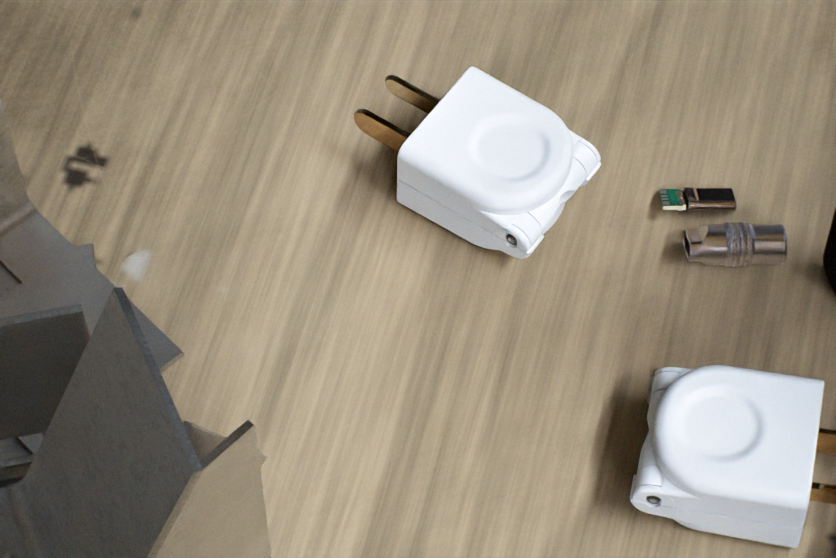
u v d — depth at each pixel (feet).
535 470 1.586
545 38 1.806
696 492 1.508
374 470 1.586
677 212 1.710
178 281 1.675
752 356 1.639
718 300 1.666
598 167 1.692
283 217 1.708
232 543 1.466
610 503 1.572
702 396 1.542
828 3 1.827
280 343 1.645
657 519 1.565
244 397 1.620
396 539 1.556
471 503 1.572
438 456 1.593
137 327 1.255
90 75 1.785
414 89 1.715
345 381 1.627
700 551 1.551
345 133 1.752
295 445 1.598
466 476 1.584
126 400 1.263
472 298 1.667
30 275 1.659
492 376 1.629
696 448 1.520
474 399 1.619
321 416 1.611
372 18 1.817
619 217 1.708
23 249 1.674
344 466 1.588
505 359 1.637
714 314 1.659
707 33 1.809
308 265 1.683
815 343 1.645
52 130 1.754
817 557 1.548
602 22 1.815
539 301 1.666
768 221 1.706
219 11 1.822
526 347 1.643
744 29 1.811
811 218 1.707
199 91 1.776
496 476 1.584
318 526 1.562
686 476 1.506
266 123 1.758
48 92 1.775
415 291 1.670
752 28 1.812
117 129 1.755
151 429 1.240
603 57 1.795
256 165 1.735
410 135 1.659
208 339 1.647
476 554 1.550
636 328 1.652
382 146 1.745
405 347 1.643
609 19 1.817
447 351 1.641
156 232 1.700
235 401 1.618
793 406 1.531
